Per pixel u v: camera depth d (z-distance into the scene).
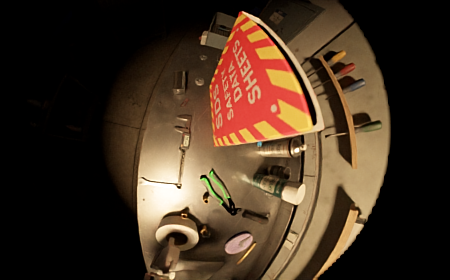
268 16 0.471
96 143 0.892
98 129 0.940
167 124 0.329
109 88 1.095
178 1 2.755
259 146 0.371
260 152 0.378
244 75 0.140
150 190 0.266
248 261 0.226
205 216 0.281
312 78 0.277
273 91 0.088
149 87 1.252
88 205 0.526
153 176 0.281
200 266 0.184
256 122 0.123
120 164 0.947
